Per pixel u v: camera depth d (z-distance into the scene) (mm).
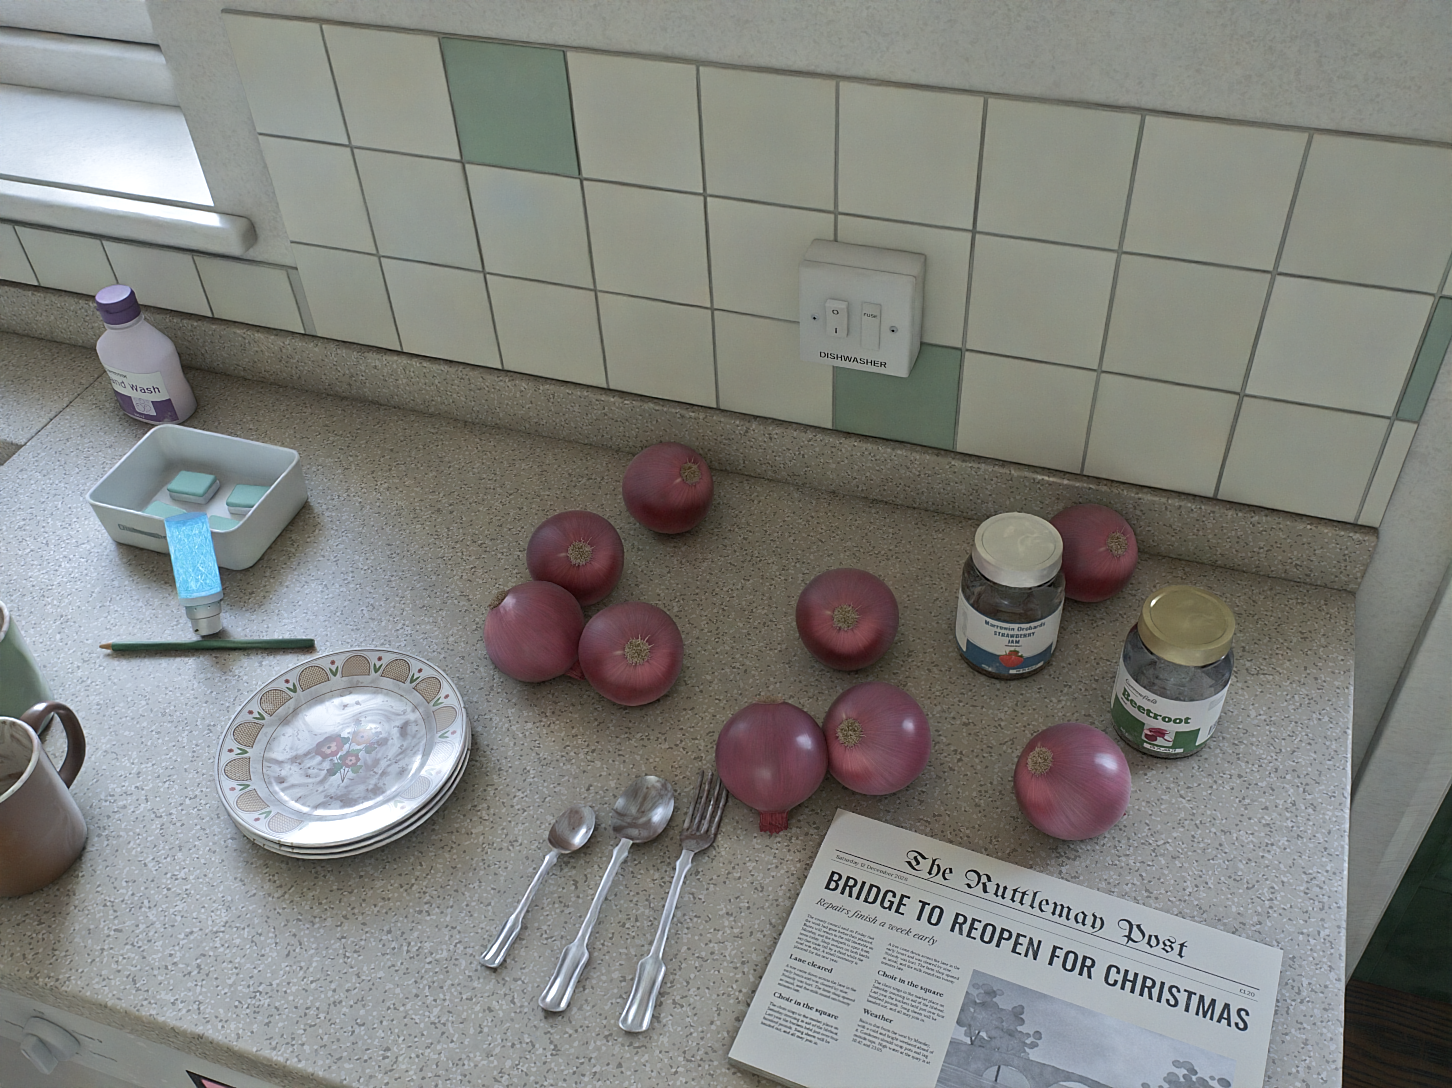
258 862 936
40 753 893
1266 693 1004
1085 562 1029
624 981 860
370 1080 820
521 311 1175
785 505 1175
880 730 906
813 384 1122
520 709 1024
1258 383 986
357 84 1073
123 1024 877
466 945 883
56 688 1059
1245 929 867
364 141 1109
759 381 1139
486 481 1215
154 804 975
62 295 1356
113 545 1176
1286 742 971
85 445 1278
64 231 1304
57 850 919
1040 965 846
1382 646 1117
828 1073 802
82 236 1298
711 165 1016
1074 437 1071
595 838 938
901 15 901
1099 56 876
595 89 1006
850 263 1000
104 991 870
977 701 1010
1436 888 1630
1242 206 903
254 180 1187
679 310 1117
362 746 976
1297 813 928
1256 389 990
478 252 1147
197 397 1325
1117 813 881
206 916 907
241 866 934
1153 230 935
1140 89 881
